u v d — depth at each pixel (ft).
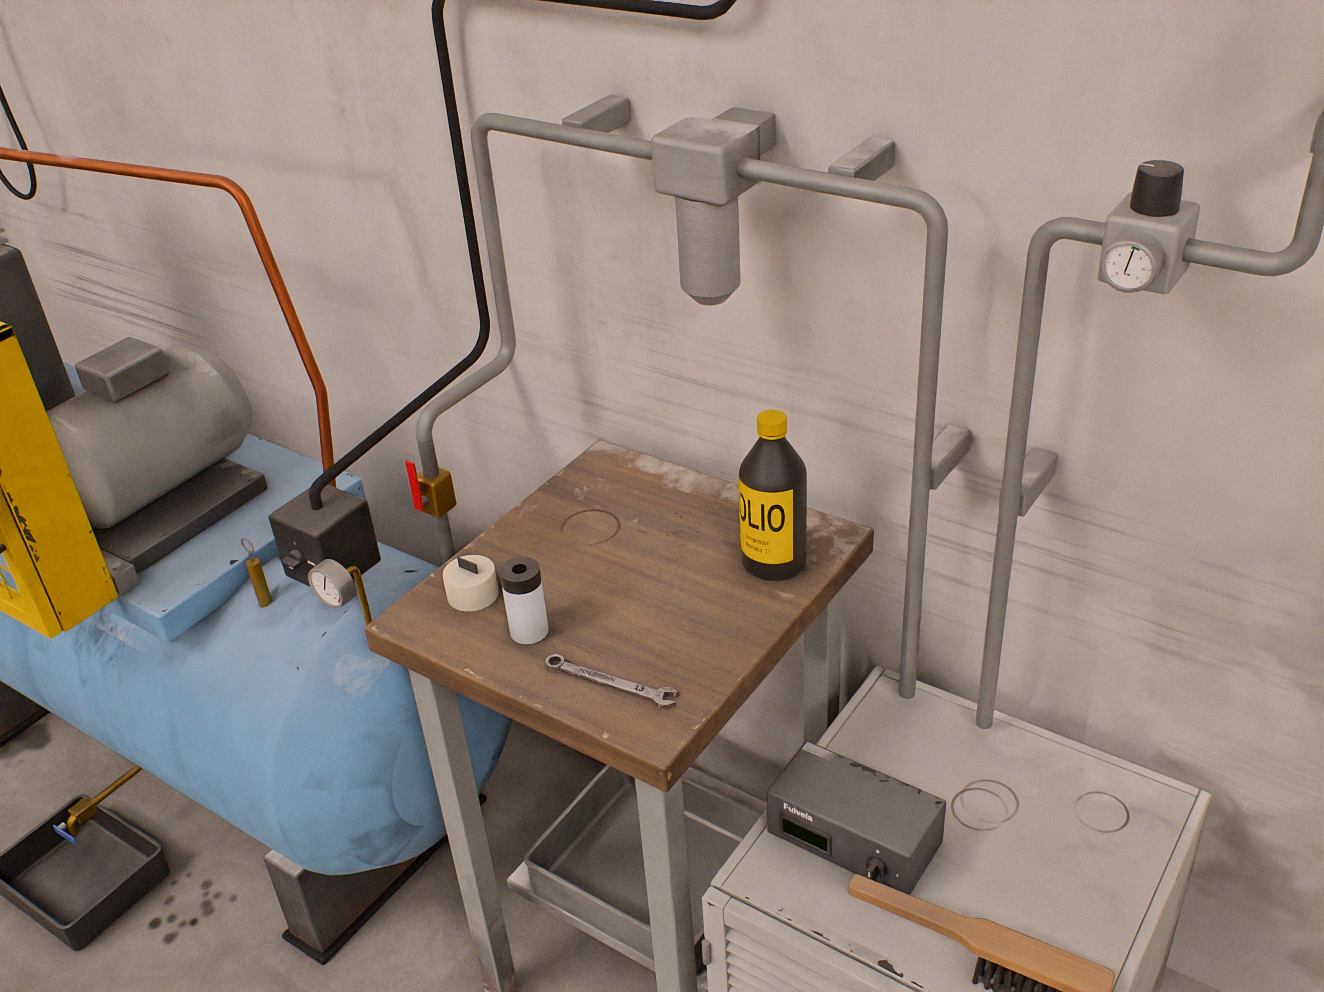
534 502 5.933
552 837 6.553
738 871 5.040
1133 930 4.716
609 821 6.865
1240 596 4.904
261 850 7.704
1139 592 5.158
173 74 7.033
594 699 4.849
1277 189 4.079
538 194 5.928
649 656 5.026
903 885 4.852
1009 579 5.036
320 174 6.752
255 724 5.929
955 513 5.488
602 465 6.150
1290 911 5.553
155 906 7.414
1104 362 4.729
